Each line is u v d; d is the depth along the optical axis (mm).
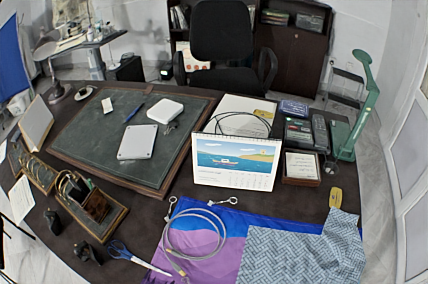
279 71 2080
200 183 586
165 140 686
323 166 629
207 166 554
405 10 1053
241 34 1412
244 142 505
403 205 1121
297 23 1760
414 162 1117
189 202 551
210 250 461
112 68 1778
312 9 1741
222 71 1564
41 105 705
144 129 710
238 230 498
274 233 488
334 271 402
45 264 903
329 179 597
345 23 1734
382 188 1408
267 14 1729
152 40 2516
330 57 2052
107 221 478
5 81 1638
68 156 635
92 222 470
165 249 458
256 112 803
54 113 853
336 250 424
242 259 445
